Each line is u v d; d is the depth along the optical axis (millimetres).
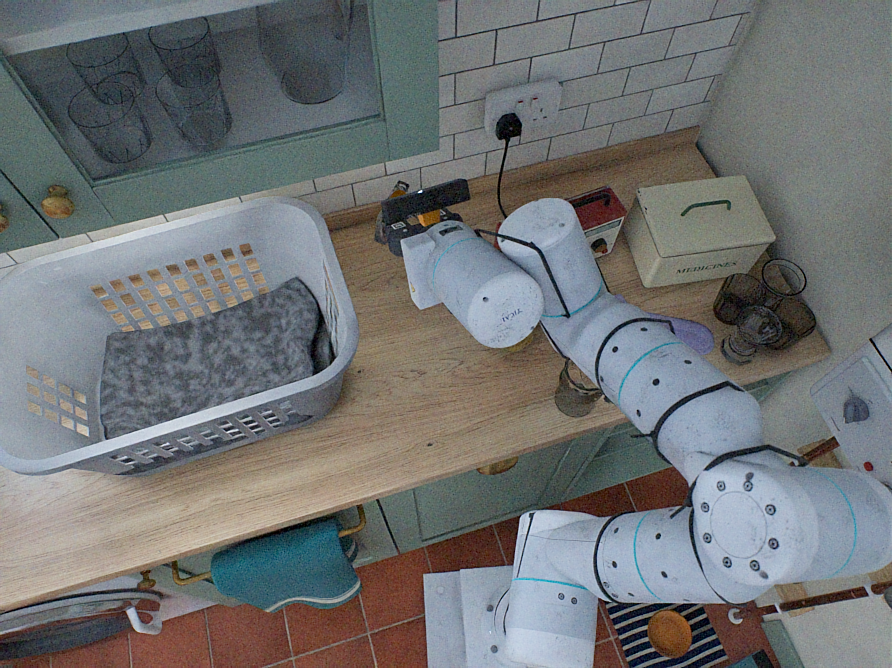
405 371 1269
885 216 1108
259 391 1136
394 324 1318
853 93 1103
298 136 772
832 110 1157
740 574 527
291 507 1143
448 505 1545
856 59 1078
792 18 1188
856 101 1101
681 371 644
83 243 1242
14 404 995
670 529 683
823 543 510
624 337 708
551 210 764
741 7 1232
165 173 754
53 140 669
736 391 613
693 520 664
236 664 1830
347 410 1230
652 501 2052
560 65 1222
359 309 1335
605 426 1237
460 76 1173
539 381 1259
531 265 756
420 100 776
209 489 1157
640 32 1218
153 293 1194
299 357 1212
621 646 1854
